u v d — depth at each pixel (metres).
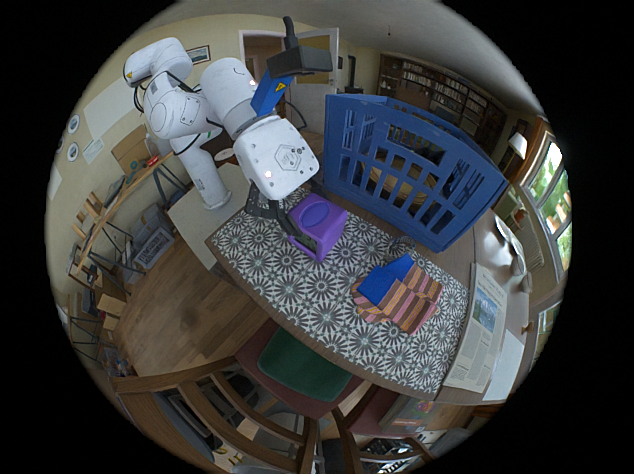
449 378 0.097
